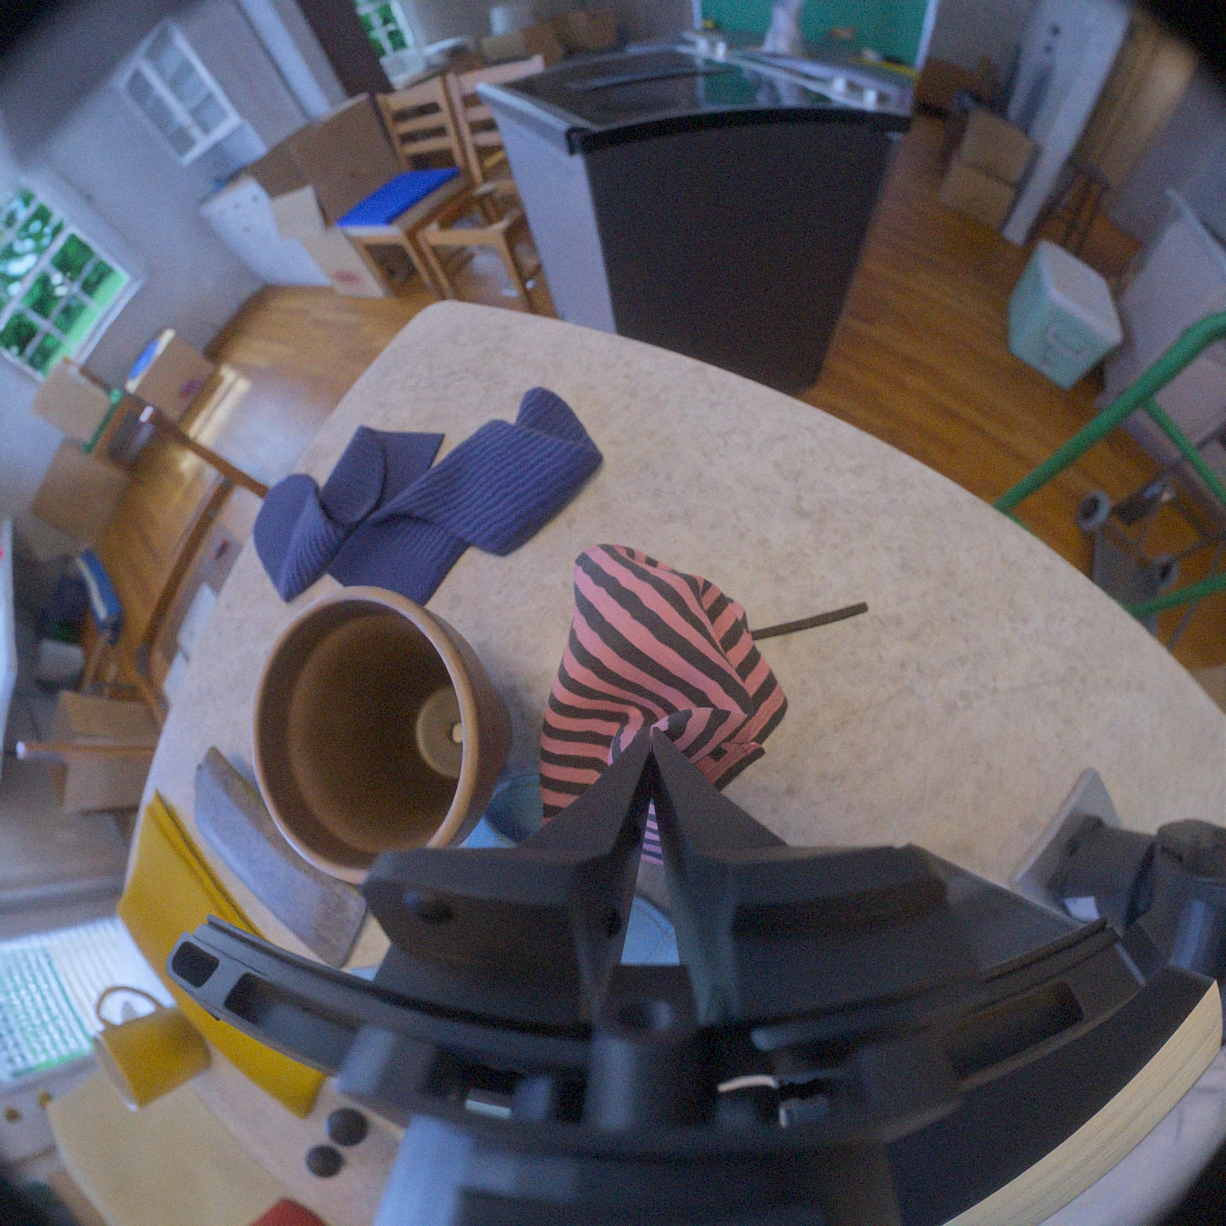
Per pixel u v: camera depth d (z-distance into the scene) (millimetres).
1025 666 191
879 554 222
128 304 1404
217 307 1997
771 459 245
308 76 793
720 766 209
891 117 380
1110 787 158
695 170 493
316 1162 141
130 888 233
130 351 1601
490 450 257
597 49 2049
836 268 756
